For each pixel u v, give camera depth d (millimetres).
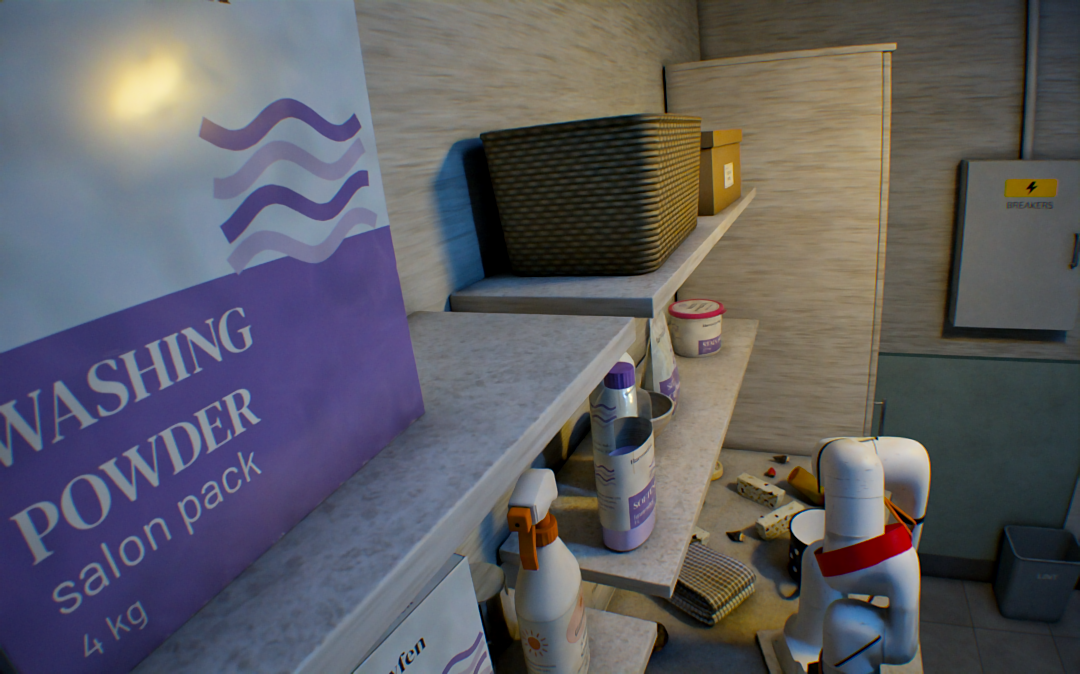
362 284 299
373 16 514
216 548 211
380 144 537
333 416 278
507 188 656
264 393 237
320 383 270
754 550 1313
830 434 1620
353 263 292
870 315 1467
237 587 214
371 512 259
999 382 1908
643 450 703
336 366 281
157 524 187
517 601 505
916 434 2095
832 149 1373
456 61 642
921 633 1985
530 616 492
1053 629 1860
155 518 186
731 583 1134
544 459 906
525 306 615
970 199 1688
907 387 2054
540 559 499
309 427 263
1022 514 2012
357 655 200
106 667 164
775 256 1520
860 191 1379
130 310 179
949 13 1610
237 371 223
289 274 250
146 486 184
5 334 141
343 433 285
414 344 492
